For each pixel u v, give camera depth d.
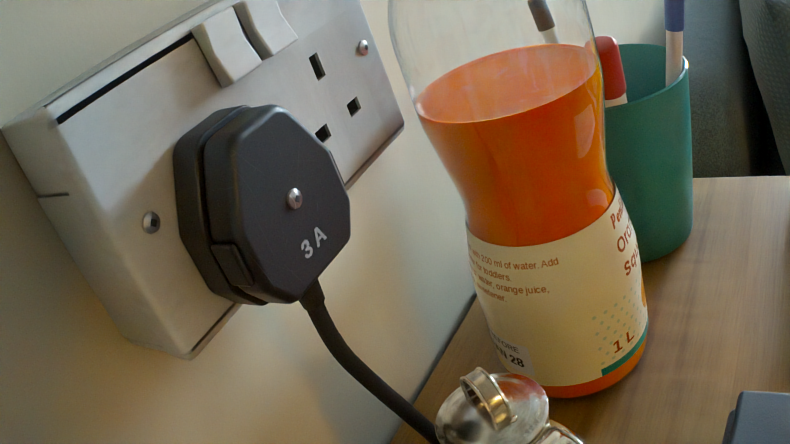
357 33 0.255
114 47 0.202
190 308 0.186
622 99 0.313
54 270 0.184
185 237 0.182
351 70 0.252
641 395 0.290
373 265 0.322
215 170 0.172
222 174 0.171
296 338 0.276
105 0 0.197
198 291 0.189
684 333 0.312
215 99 0.195
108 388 0.198
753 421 0.223
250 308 0.254
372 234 0.322
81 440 0.188
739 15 0.930
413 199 0.353
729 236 0.360
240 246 0.173
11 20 0.169
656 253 0.363
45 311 0.181
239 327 0.249
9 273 0.171
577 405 0.300
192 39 0.187
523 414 0.200
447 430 0.206
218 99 0.196
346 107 0.249
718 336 0.301
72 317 0.189
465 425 0.203
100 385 0.196
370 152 0.262
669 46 0.318
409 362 0.348
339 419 0.298
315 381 0.285
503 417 0.197
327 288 0.293
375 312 0.323
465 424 0.203
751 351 0.284
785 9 0.617
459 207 0.395
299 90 0.227
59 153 0.154
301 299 0.208
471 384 0.197
